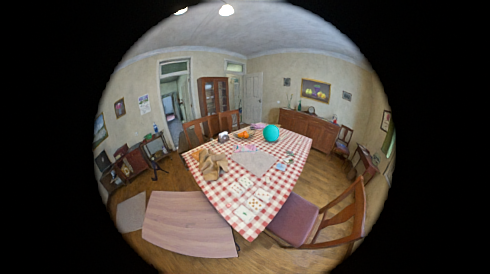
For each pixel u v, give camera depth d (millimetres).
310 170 1509
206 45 1249
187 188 1227
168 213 539
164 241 272
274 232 451
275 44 1284
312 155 1910
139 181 1061
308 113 1970
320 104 1702
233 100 5144
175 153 2041
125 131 851
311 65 1301
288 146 878
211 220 587
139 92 846
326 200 901
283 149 834
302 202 621
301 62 1437
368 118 663
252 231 290
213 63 1854
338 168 1407
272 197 441
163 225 409
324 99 1550
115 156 531
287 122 2260
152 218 410
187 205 673
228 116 1541
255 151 794
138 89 786
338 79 971
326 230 507
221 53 1792
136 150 1009
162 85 3165
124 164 867
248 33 916
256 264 377
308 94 1819
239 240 656
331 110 1530
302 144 911
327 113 1652
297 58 1432
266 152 799
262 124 1350
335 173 1310
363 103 661
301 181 1324
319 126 1651
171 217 515
